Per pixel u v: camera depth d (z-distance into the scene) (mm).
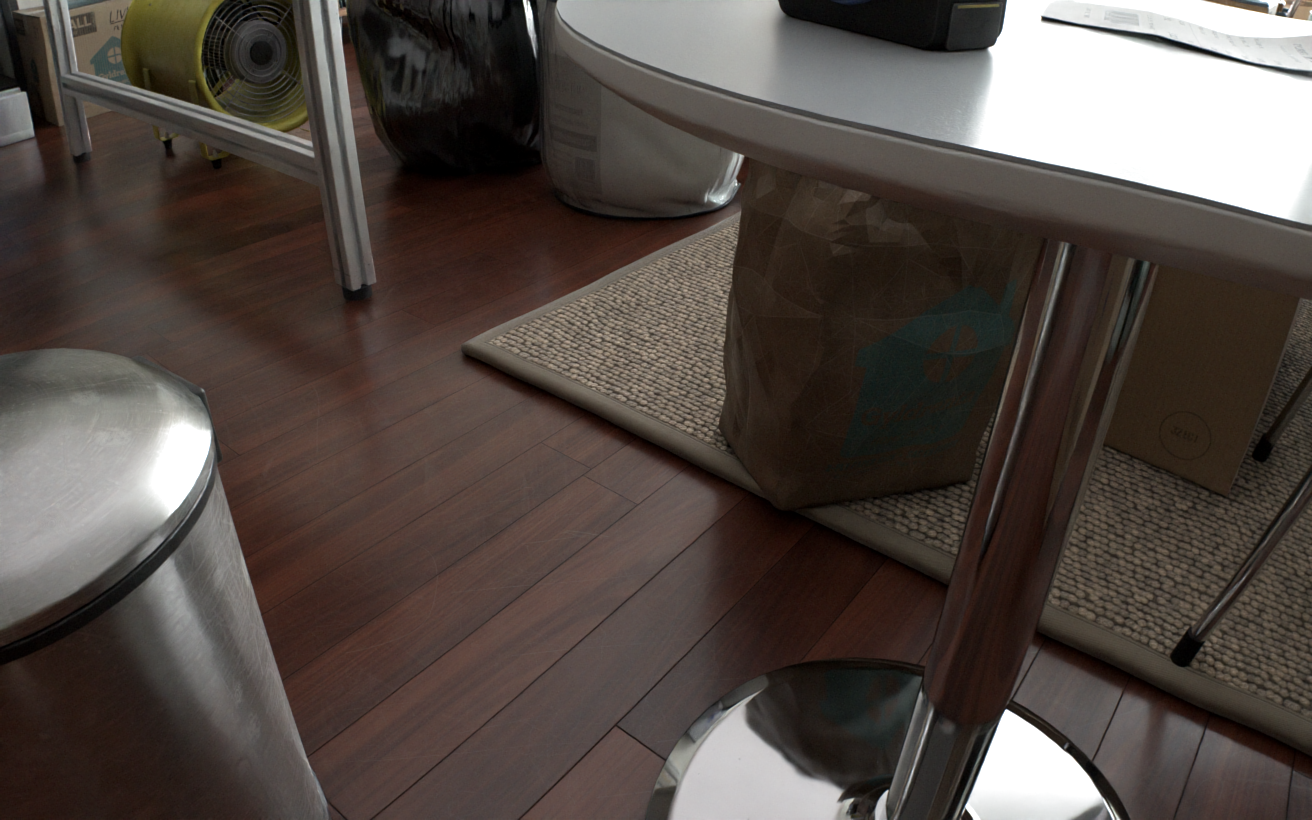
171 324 1313
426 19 1711
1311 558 878
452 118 1805
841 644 806
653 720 732
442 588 857
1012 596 446
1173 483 999
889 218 750
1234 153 176
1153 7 403
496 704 743
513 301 1398
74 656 361
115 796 400
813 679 744
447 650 792
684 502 976
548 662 782
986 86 212
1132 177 154
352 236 1336
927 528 917
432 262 1522
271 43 1916
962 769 521
